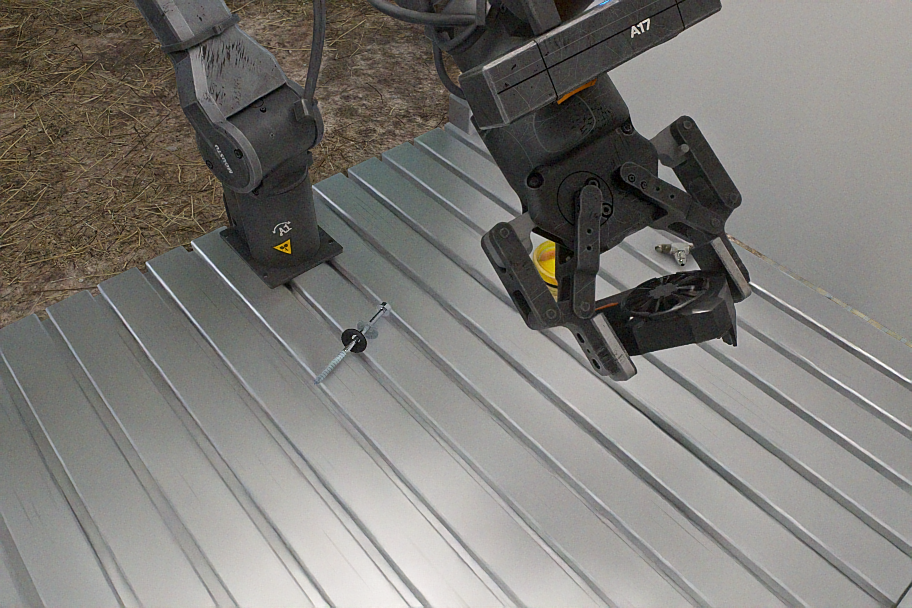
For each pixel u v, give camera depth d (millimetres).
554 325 370
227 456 515
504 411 545
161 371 568
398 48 2649
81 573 455
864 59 522
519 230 375
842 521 487
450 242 678
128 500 490
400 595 449
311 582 465
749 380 580
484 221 700
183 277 641
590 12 307
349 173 758
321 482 515
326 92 2426
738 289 392
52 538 471
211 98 529
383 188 734
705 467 514
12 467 506
